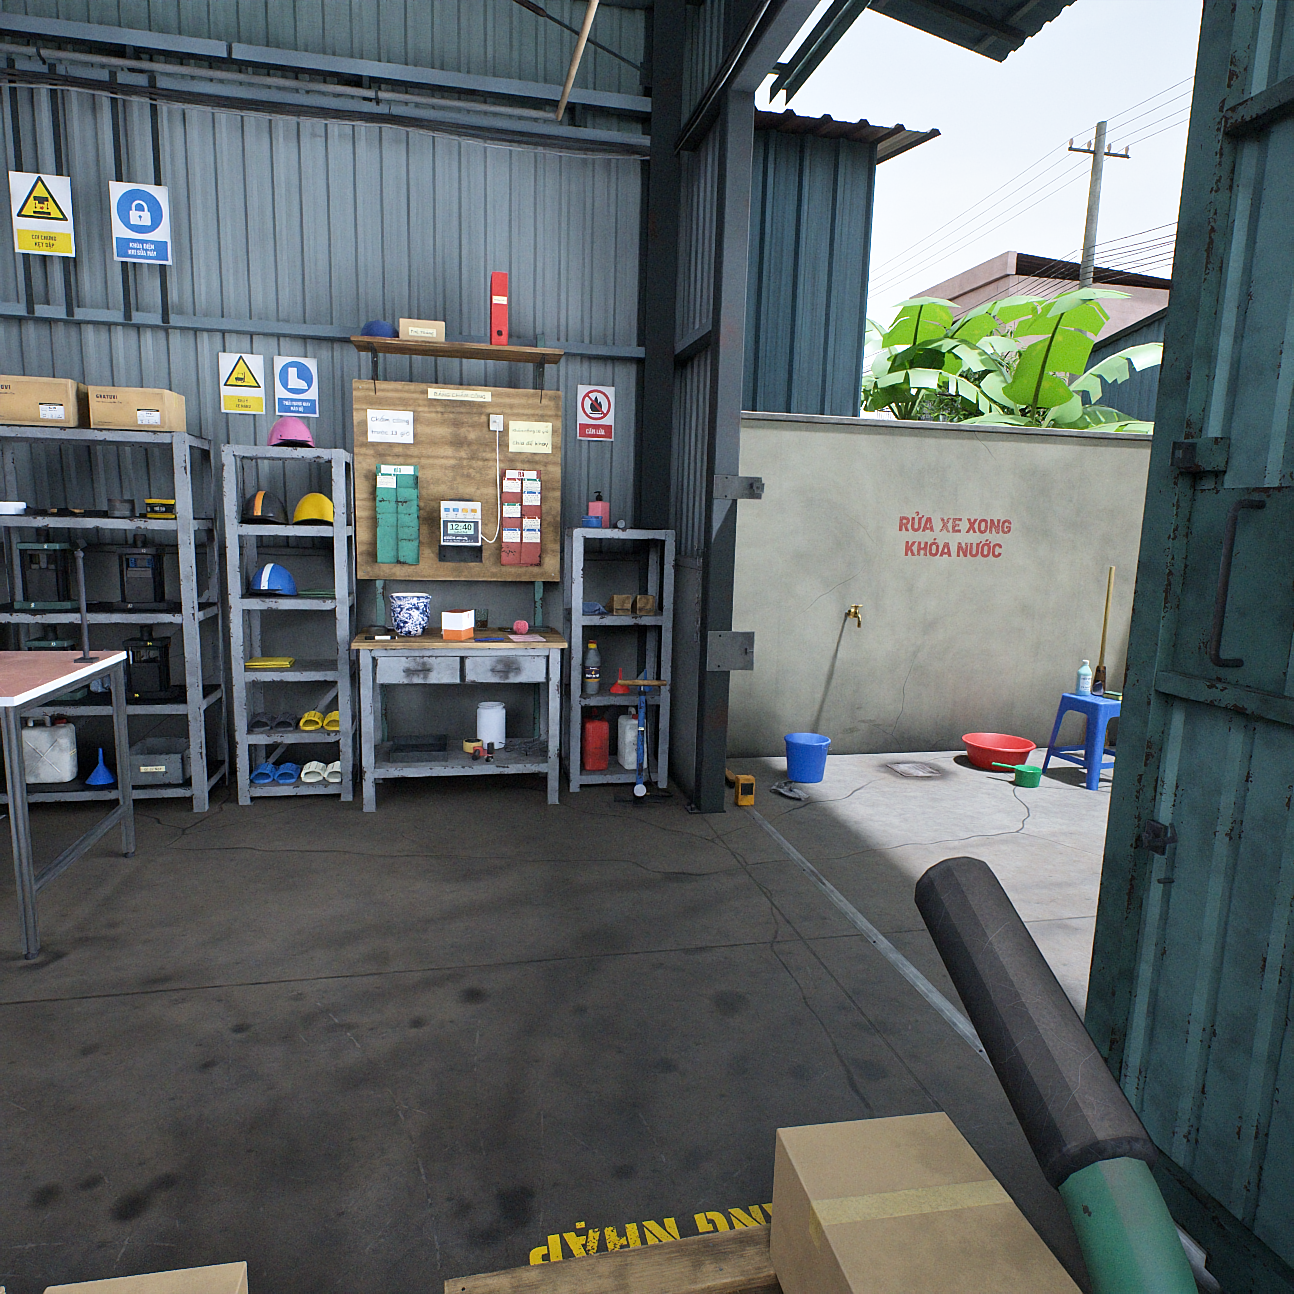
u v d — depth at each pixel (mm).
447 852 3525
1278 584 1489
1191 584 1665
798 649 5008
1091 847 3780
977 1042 2317
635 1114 2009
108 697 3891
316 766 4184
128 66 3848
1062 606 5327
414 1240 1645
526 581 4620
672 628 4559
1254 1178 1565
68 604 3763
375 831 3733
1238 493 1564
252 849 3500
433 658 3927
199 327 4114
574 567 4165
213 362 4244
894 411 8507
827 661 5058
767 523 4847
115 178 3937
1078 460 5190
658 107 4268
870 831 3901
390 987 2515
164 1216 1684
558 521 4466
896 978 2643
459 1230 1671
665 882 3293
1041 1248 1208
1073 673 5421
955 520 5084
